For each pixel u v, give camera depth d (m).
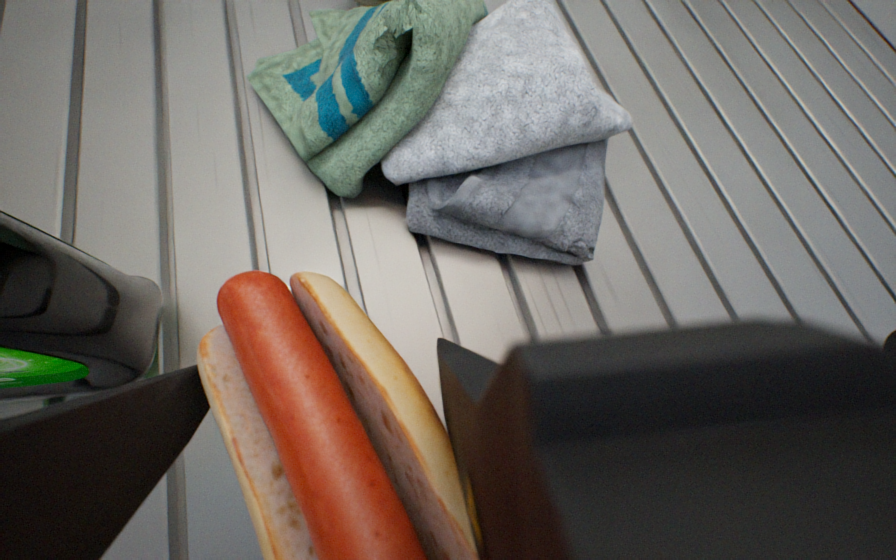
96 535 0.069
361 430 0.085
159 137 0.265
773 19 0.440
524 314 0.261
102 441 0.071
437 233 0.252
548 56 0.220
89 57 0.275
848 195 0.345
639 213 0.299
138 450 0.078
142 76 0.276
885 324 0.295
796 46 0.425
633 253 0.295
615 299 0.266
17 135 0.244
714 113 0.359
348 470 0.074
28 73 0.263
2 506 0.057
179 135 0.262
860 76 0.422
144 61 0.281
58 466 0.064
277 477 0.084
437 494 0.073
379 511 0.071
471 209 0.228
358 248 0.251
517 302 0.267
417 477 0.080
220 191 0.251
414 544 0.072
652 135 0.335
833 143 0.370
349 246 0.264
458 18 0.214
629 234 0.295
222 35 0.302
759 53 0.414
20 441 0.059
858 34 0.456
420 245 0.272
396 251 0.254
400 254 0.254
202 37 0.298
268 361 0.083
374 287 0.243
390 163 0.234
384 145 0.225
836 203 0.338
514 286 0.267
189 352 0.212
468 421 0.056
